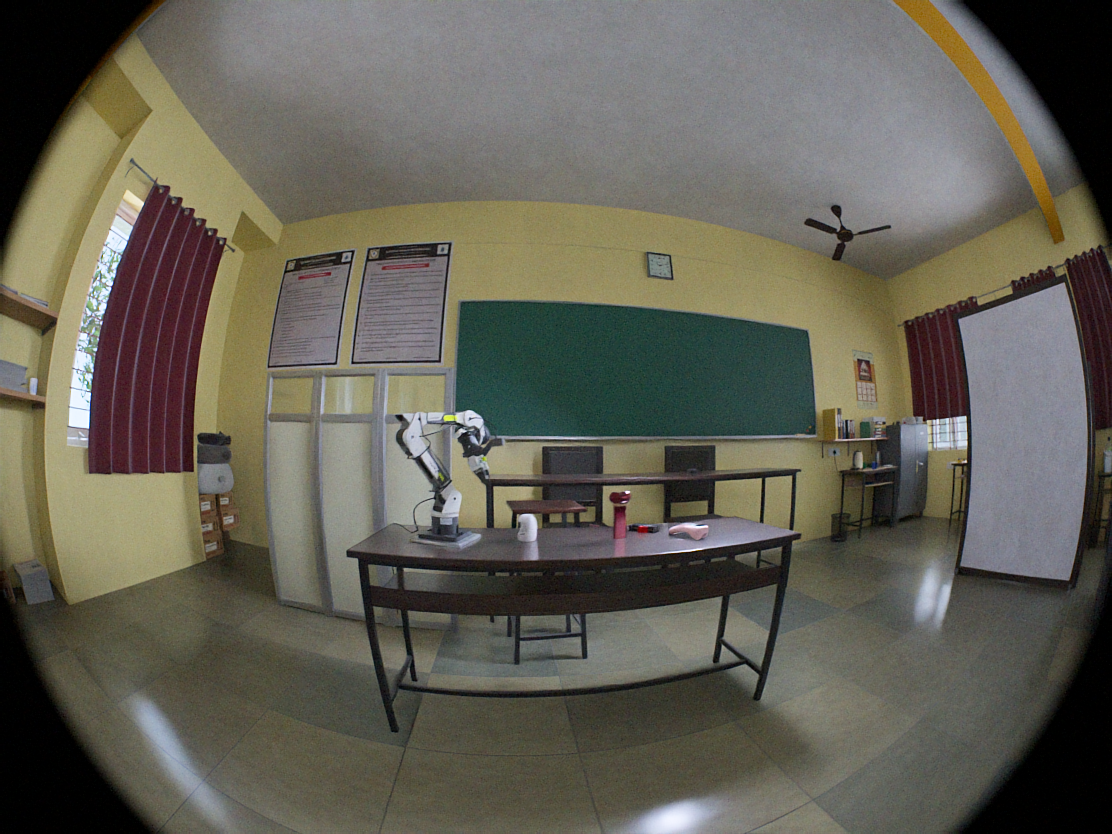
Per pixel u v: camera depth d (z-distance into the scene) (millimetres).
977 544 1392
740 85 1768
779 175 2743
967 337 1610
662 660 1688
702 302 3758
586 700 1367
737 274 3843
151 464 1606
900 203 2404
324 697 1104
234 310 3212
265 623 1585
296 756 668
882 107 1329
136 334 1332
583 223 3691
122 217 959
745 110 2026
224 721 639
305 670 1264
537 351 3518
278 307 3274
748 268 3870
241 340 3207
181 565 1827
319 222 3398
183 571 1790
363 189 3095
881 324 4118
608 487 3508
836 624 1639
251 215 2652
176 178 1341
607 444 3537
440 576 1435
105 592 809
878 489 3815
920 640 1057
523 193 3507
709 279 3793
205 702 672
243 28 637
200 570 1953
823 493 3769
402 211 3506
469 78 1906
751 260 3886
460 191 3398
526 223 3628
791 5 824
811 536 3713
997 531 1196
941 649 866
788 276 3937
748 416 3697
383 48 1430
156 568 1490
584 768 904
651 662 1680
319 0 769
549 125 2502
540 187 3409
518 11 1304
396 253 3455
